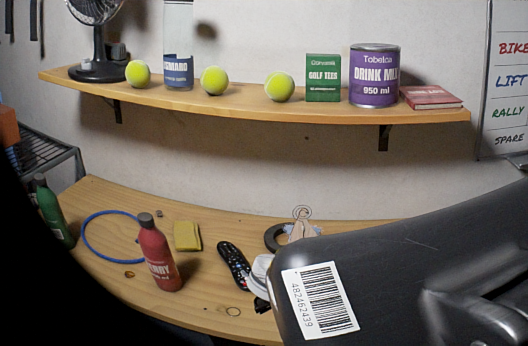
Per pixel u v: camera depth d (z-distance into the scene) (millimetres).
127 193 781
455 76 903
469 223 77
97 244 481
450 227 76
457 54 904
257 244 701
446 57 902
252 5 870
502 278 54
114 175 821
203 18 860
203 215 789
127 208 700
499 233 75
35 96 798
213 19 861
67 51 819
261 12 871
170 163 841
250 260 626
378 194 882
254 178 859
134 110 837
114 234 555
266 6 872
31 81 798
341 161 877
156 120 842
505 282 52
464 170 901
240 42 866
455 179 899
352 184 878
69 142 808
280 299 56
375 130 885
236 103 663
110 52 760
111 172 821
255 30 869
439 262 66
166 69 689
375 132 885
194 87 750
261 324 406
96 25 674
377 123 644
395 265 64
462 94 903
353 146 880
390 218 883
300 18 878
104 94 602
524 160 852
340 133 879
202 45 858
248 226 780
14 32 794
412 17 897
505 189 92
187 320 359
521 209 82
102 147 821
